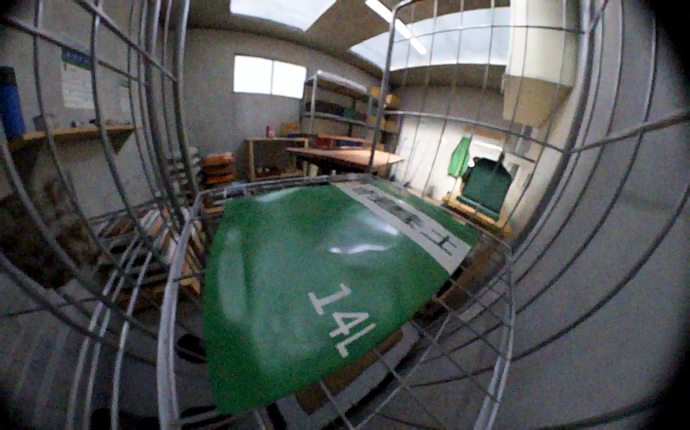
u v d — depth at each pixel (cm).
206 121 154.5
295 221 22.3
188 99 125.1
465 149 205.8
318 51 176.8
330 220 24.3
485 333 14.8
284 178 273.1
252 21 94.6
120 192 7.1
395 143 336.0
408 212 30.2
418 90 244.2
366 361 43.0
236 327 8.8
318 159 96.4
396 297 12.7
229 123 174.8
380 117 51.4
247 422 21.1
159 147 20.7
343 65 210.6
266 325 9.6
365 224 24.2
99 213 36.2
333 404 5.9
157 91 88.2
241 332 8.6
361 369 40.4
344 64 210.2
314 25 113.2
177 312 55.8
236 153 202.9
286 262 15.5
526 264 21.7
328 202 30.2
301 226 21.4
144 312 46.3
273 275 13.8
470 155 202.4
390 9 72.8
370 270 15.8
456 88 182.4
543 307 9.9
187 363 30.4
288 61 167.7
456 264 17.0
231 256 14.5
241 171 221.3
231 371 6.2
